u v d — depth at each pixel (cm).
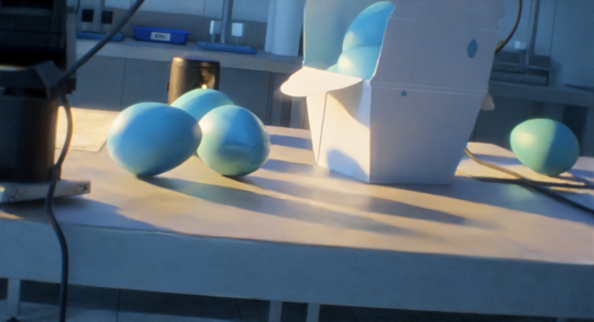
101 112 127.6
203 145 89.4
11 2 70.9
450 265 69.9
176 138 83.6
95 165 89.1
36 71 71.1
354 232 73.5
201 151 90.0
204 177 89.3
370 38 98.3
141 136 83.2
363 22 98.8
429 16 92.9
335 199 85.7
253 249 67.9
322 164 103.3
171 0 359.2
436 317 372.5
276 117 360.6
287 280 68.6
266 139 88.8
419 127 96.6
